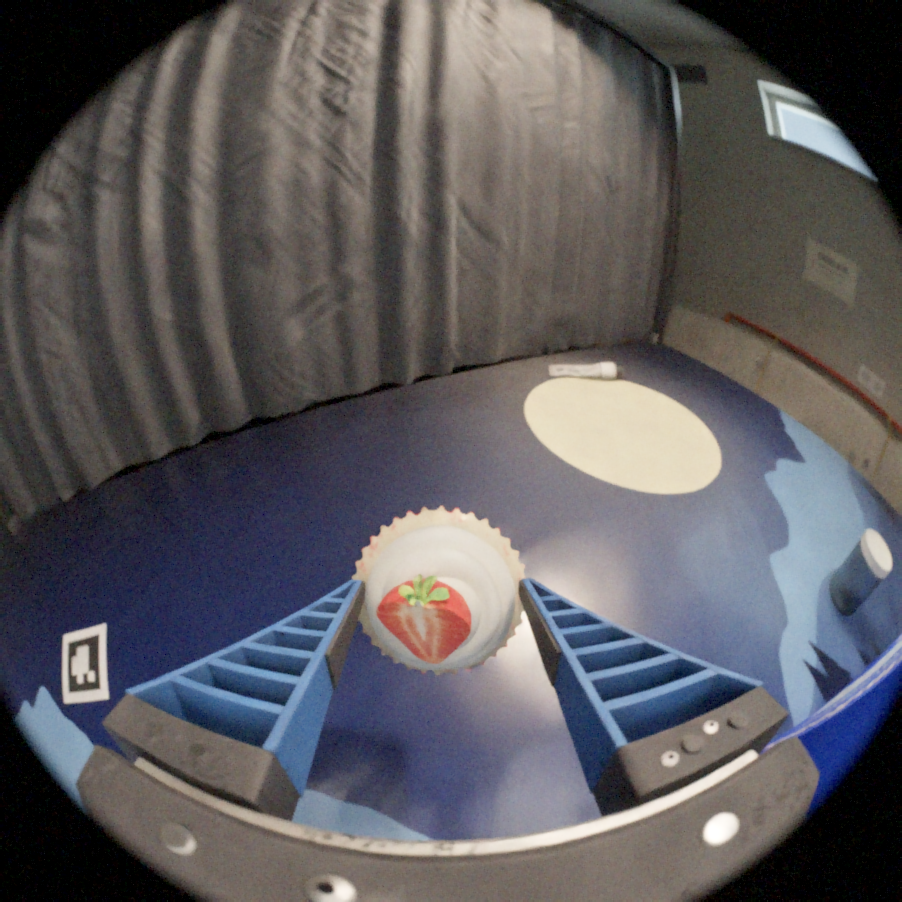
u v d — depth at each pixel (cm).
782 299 98.2
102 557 28.5
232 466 43.9
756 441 49.2
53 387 27.4
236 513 36.8
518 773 17.1
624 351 80.4
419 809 14.9
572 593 29.4
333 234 43.6
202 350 42.7
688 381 68.2
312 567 31.6
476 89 36.2
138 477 41.4
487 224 53.5
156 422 43.4
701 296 140.2
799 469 42.3
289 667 7.2
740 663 20.5
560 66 35.9
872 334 55.7
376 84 30.5
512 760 18.0
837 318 72.8
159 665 20.4
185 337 41.1
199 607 26.4
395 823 13.8
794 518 33.5
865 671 9.8
